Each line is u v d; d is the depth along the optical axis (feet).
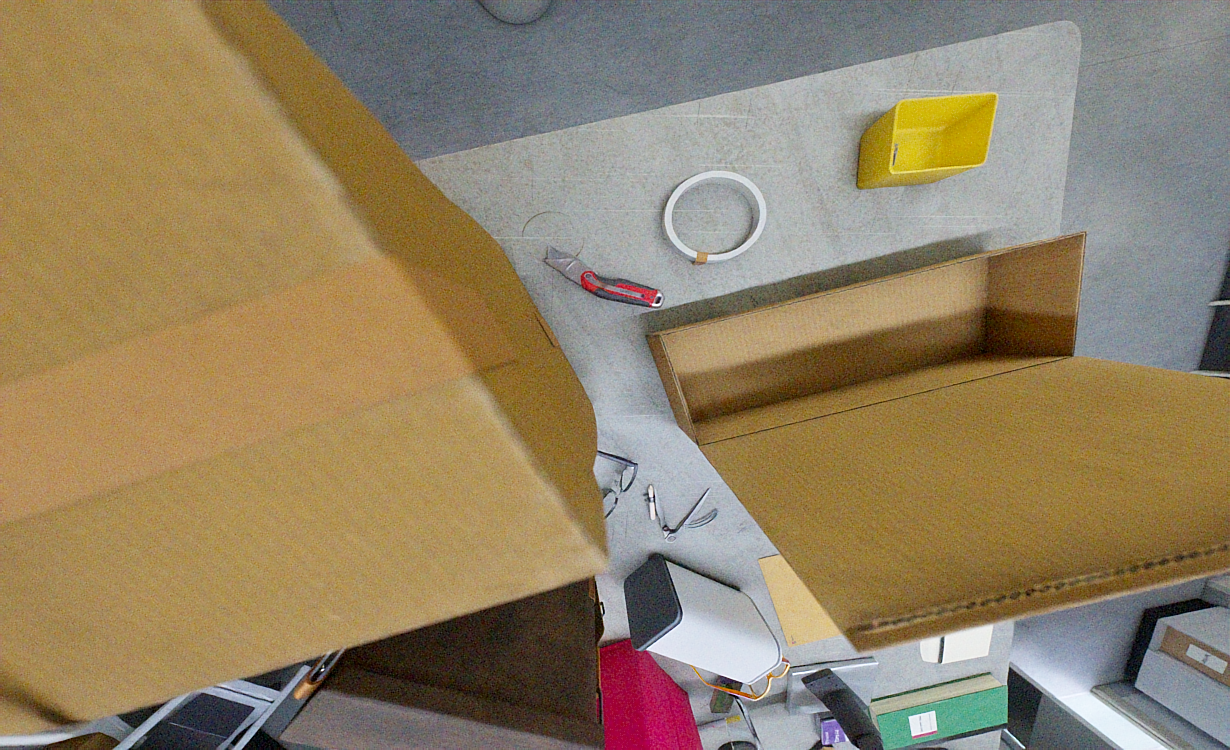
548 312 1.068
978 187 1.029
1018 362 1.041
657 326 1.106
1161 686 5.895
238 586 0.325
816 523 0.661
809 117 0.939
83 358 0.244
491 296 0.529
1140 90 3.183
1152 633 5.866
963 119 0.913
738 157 0.960
